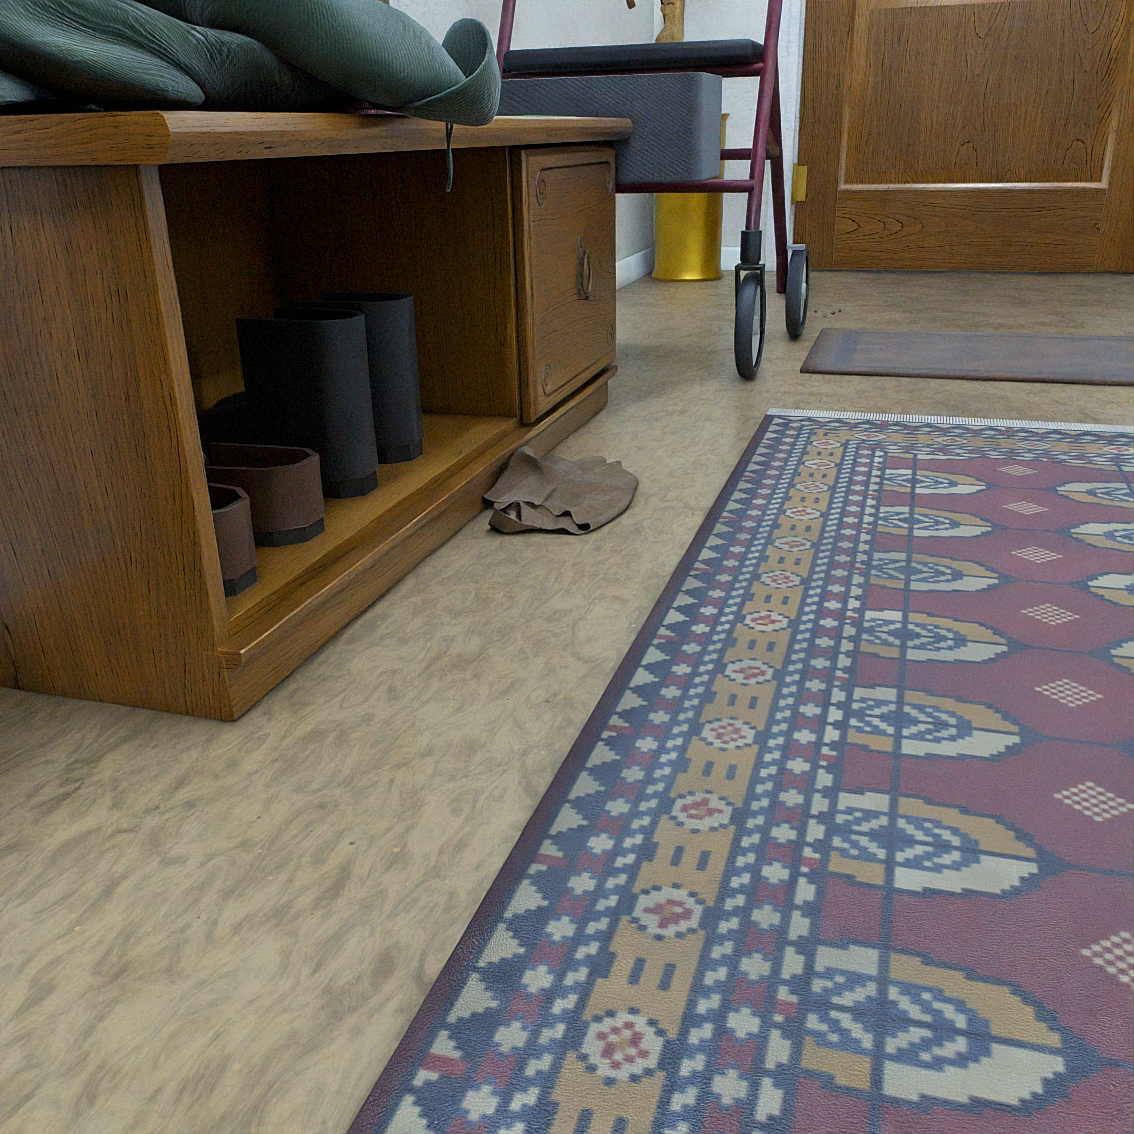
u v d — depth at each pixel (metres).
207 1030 0.555
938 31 3.053
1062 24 2.960
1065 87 3.012
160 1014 0.566
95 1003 0.574
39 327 0.763
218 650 0.824
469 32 0.929
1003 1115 0.489
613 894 0.637
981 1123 0.486
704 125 1.653
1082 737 0.787
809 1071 0.515
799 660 0.910
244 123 0.729
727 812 0.711
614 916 0.619
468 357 1.400
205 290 1.294
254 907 0.643
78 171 0.708
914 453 1.473
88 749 0.815
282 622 0.870
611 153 1.633
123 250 0.720
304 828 0.716
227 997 0.576
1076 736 0.788
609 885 0.645
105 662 0.864
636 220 3.294
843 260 3.348
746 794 0.729
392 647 0.966
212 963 0.600
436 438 1.323
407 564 1.123
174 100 0.784
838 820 0.700
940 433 1.564
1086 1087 0.502
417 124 0.971
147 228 0.708
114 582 0.830
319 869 0.675
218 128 0.701
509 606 1.044
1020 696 0.845
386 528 1.068
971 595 1.027
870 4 3.081
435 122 1.007
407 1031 0.543
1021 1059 0.518
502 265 1.341
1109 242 3.115
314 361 1.058
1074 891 0.630
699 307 2.757
